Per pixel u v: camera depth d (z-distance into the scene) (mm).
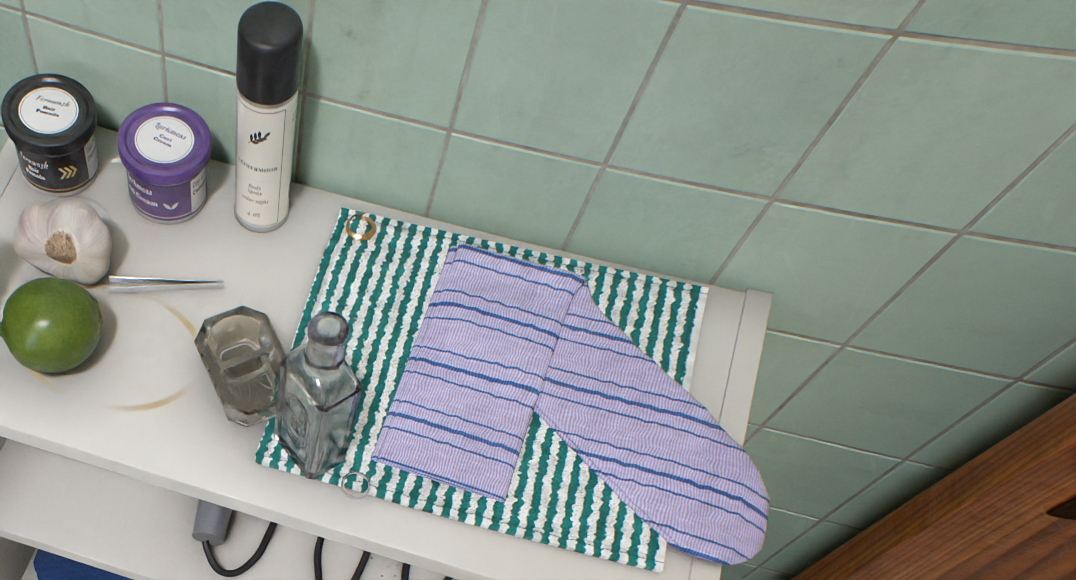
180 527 868
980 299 693
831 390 798
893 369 763
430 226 752
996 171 617
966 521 683
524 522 644
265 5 624
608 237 730
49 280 653
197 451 669
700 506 646
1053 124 588
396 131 708
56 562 993
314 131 731
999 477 647
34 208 681
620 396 678
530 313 699
